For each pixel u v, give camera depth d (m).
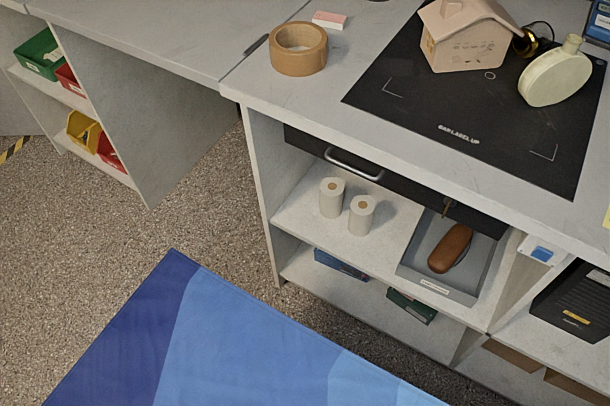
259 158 0.959
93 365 0.667
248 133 0.885
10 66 1.505
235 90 0.726
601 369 0.916
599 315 0.851
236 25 0.833
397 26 0.823
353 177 1.241
